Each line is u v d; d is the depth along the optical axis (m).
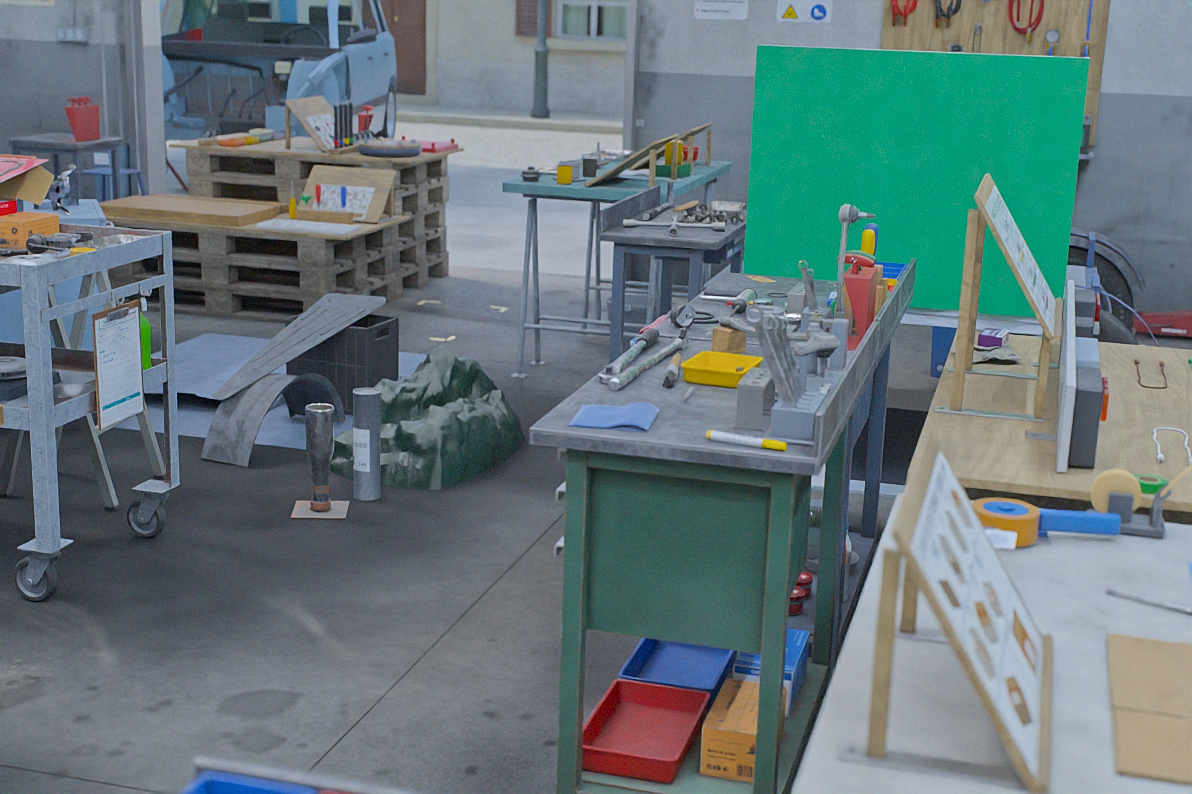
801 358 3.143
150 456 5.398
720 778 3.123
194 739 3.590
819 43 8.606
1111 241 7.213
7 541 4.782
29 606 4.303
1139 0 8.134
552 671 4.003
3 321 5.774
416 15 21.821
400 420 5.693
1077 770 1.890
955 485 2.199
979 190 3.369
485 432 5.603
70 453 5.665
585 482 2.912
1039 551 2.634
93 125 8.171
